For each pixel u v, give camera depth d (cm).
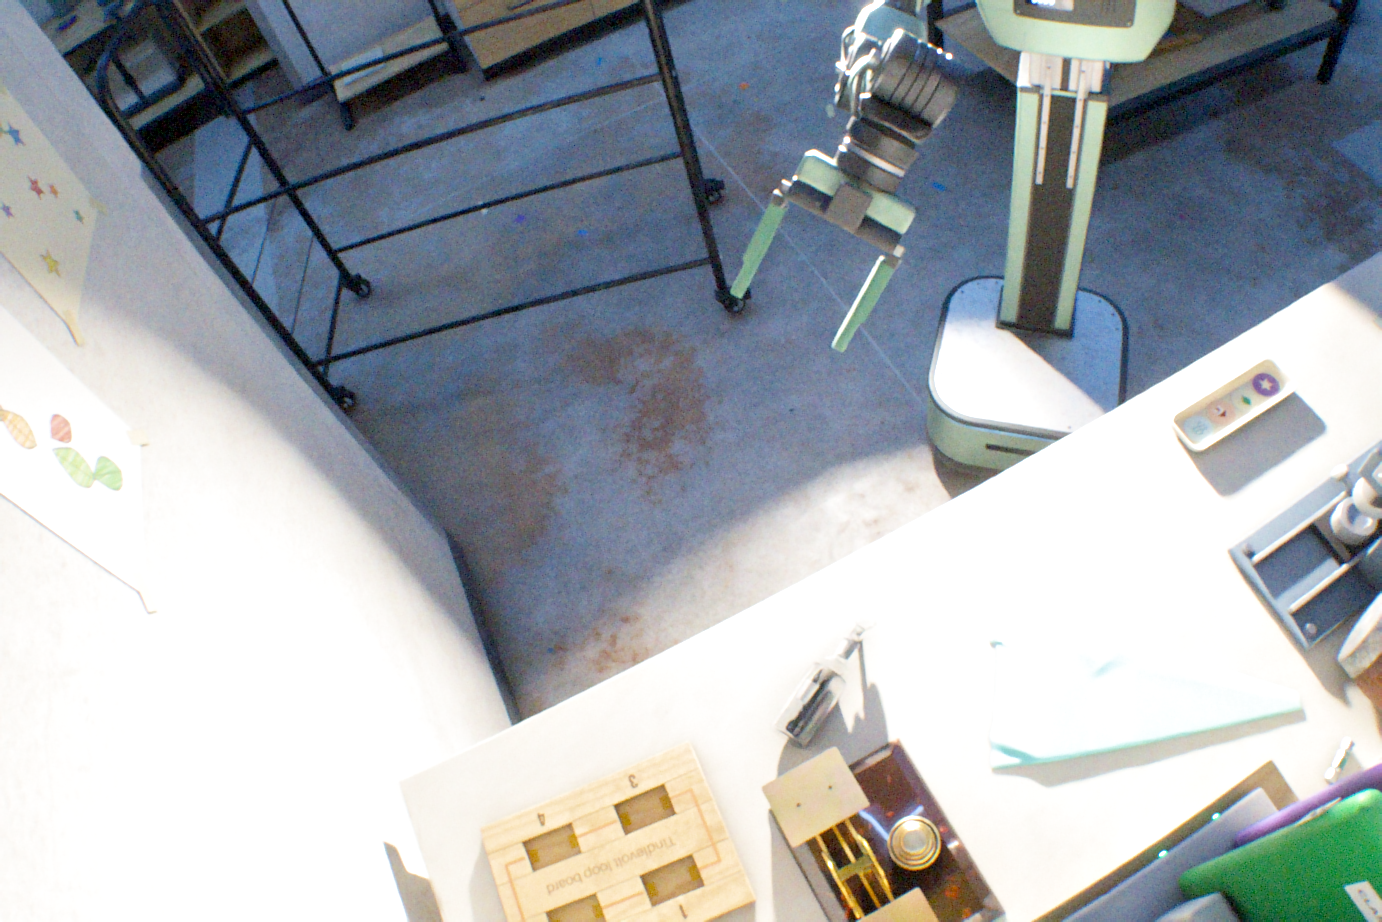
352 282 281.2
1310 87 258.6
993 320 199.3
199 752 72.4
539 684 202.8
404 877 99.9
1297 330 109.2
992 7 115.1
